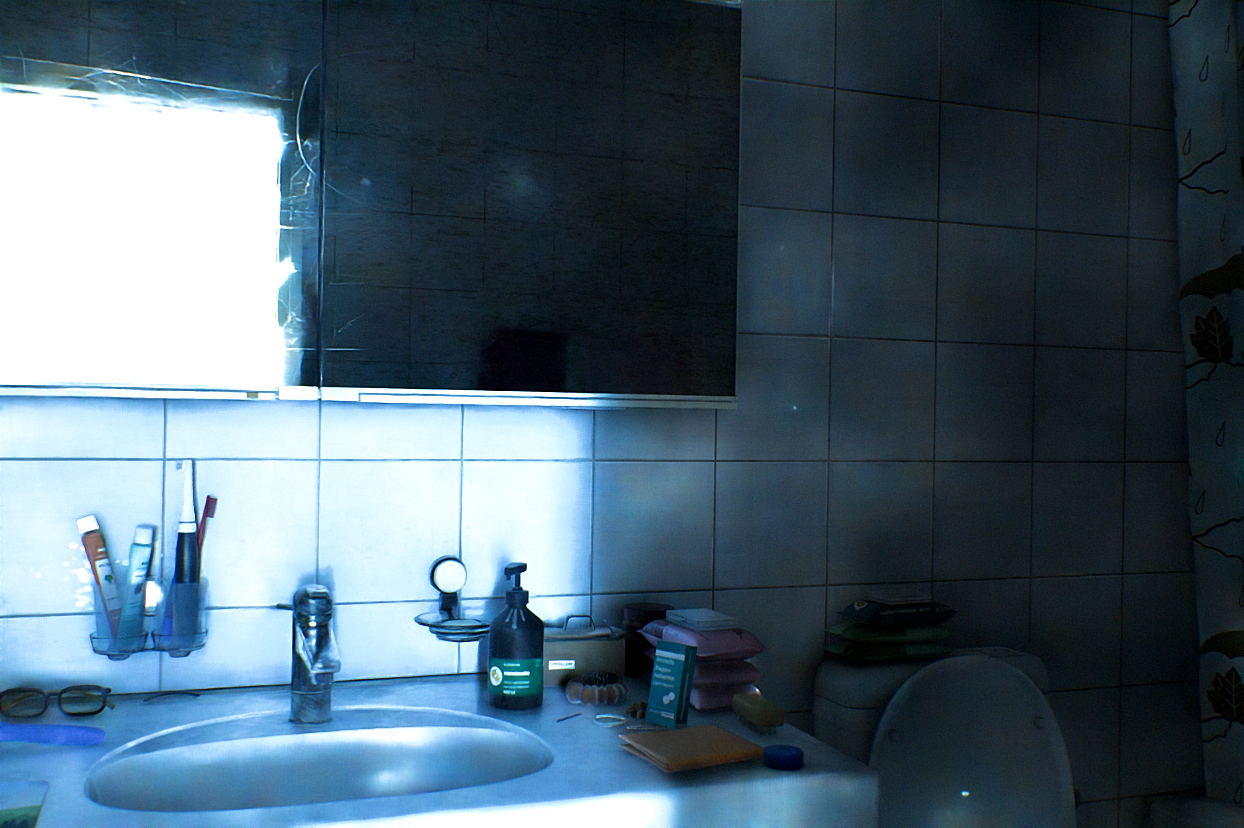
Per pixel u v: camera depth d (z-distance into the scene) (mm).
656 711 1478
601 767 1306
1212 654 2170
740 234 1884
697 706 1533
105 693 1491
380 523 1693
